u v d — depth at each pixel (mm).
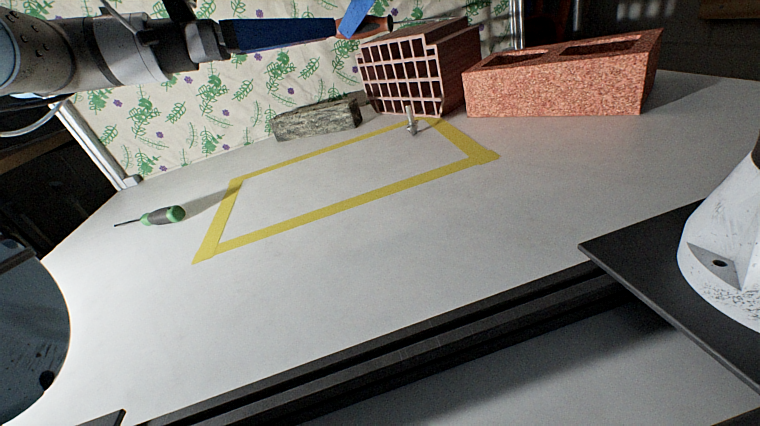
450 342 241
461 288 320
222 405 250
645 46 481
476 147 564
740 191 189
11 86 243
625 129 481
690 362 217
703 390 203
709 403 197
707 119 445
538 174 446
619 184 384
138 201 832
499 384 238
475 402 232
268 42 323
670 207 333
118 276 531
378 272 371
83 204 1626
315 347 309
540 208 386
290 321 345
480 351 252
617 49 565
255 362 313
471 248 362
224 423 237
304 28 333
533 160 479
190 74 884
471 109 675
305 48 908
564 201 385
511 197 420
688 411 196
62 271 605
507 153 518
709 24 1000
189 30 312
